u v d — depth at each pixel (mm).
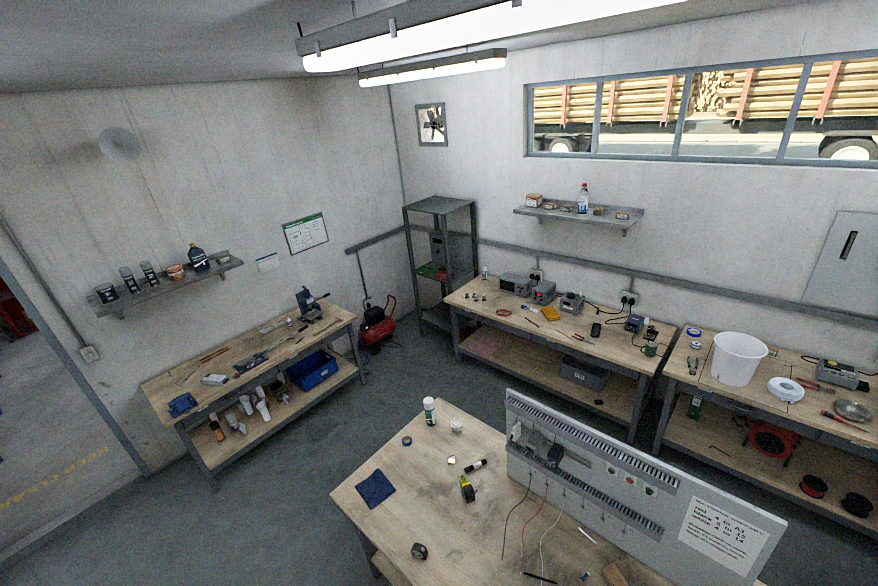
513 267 3975
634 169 2816
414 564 1669
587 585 1538
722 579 1344
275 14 1082
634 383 3369
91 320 2695
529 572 1599
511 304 3631
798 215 2305
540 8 676
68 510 3034
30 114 2240
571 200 3245
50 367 4933
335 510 2832
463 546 1716
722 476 2779
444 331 4819
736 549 1254
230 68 2216
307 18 1174
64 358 2629
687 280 2886
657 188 2765
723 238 2617
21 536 2869
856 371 2296
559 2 652
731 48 2201
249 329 3602
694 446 2752
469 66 2219
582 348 2950
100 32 1060
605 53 2634
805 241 2333
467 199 4013
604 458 1431
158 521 2881
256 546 2649
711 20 2208
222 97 2966
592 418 3370
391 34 906
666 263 2937
